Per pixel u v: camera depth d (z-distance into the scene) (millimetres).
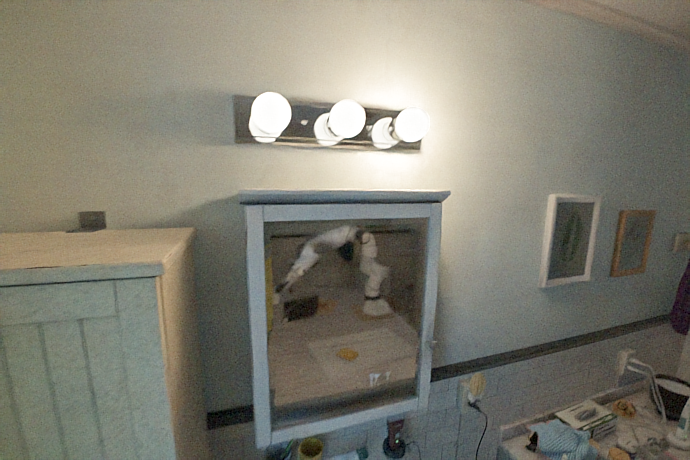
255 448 850
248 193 580
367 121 778
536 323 1144
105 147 638
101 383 404
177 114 671
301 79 740
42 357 377
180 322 530
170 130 672
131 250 447
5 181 592
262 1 685
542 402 1219
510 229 1026
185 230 640
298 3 710
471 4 848
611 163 1136
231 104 702
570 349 1219
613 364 1341
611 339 1303
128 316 398
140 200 675
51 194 621
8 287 351
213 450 812
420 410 1017
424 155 879
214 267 749
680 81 1199
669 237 1344
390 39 792
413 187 884
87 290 378
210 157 706
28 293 358
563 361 1218
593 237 1141
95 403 406
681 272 1428
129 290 393
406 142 822
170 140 675
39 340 374
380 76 800
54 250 439
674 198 1309
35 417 385
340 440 935
